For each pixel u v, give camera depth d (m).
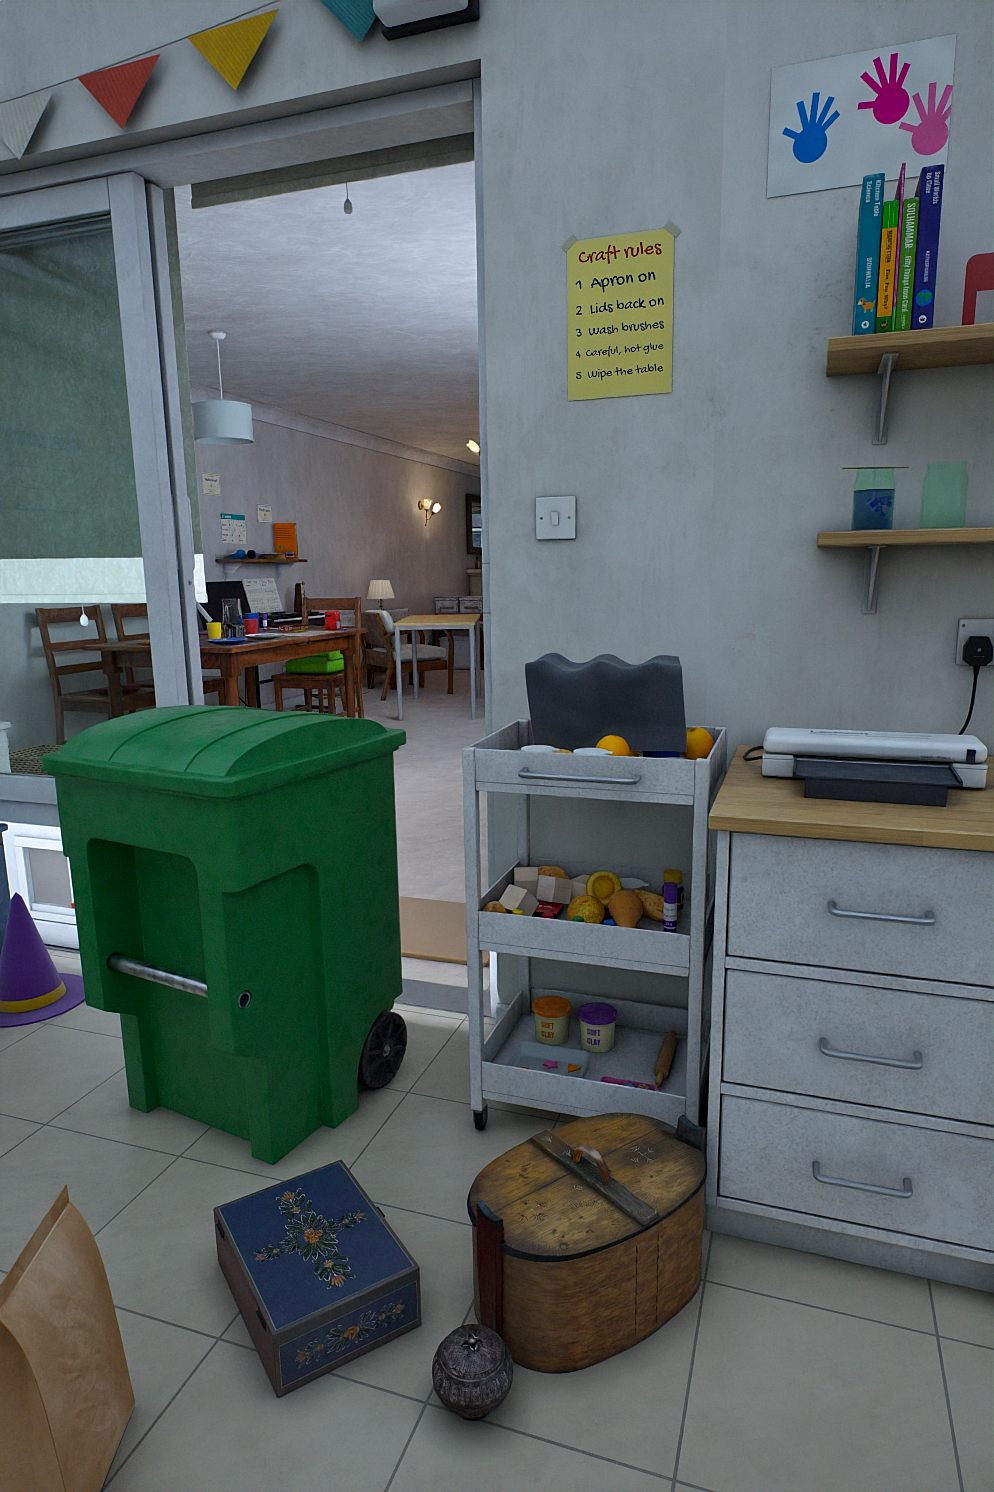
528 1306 1.231
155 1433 1.168
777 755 1.511
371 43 1.820
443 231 3.381
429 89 1.858
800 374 1.680
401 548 9.331
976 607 1.658
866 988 1.306
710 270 1.696
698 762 1.486
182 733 1.645
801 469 1.710
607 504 1.842
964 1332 1.300
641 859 1.964
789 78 1.594
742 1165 1.422
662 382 1.761
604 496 1.841
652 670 1.656
